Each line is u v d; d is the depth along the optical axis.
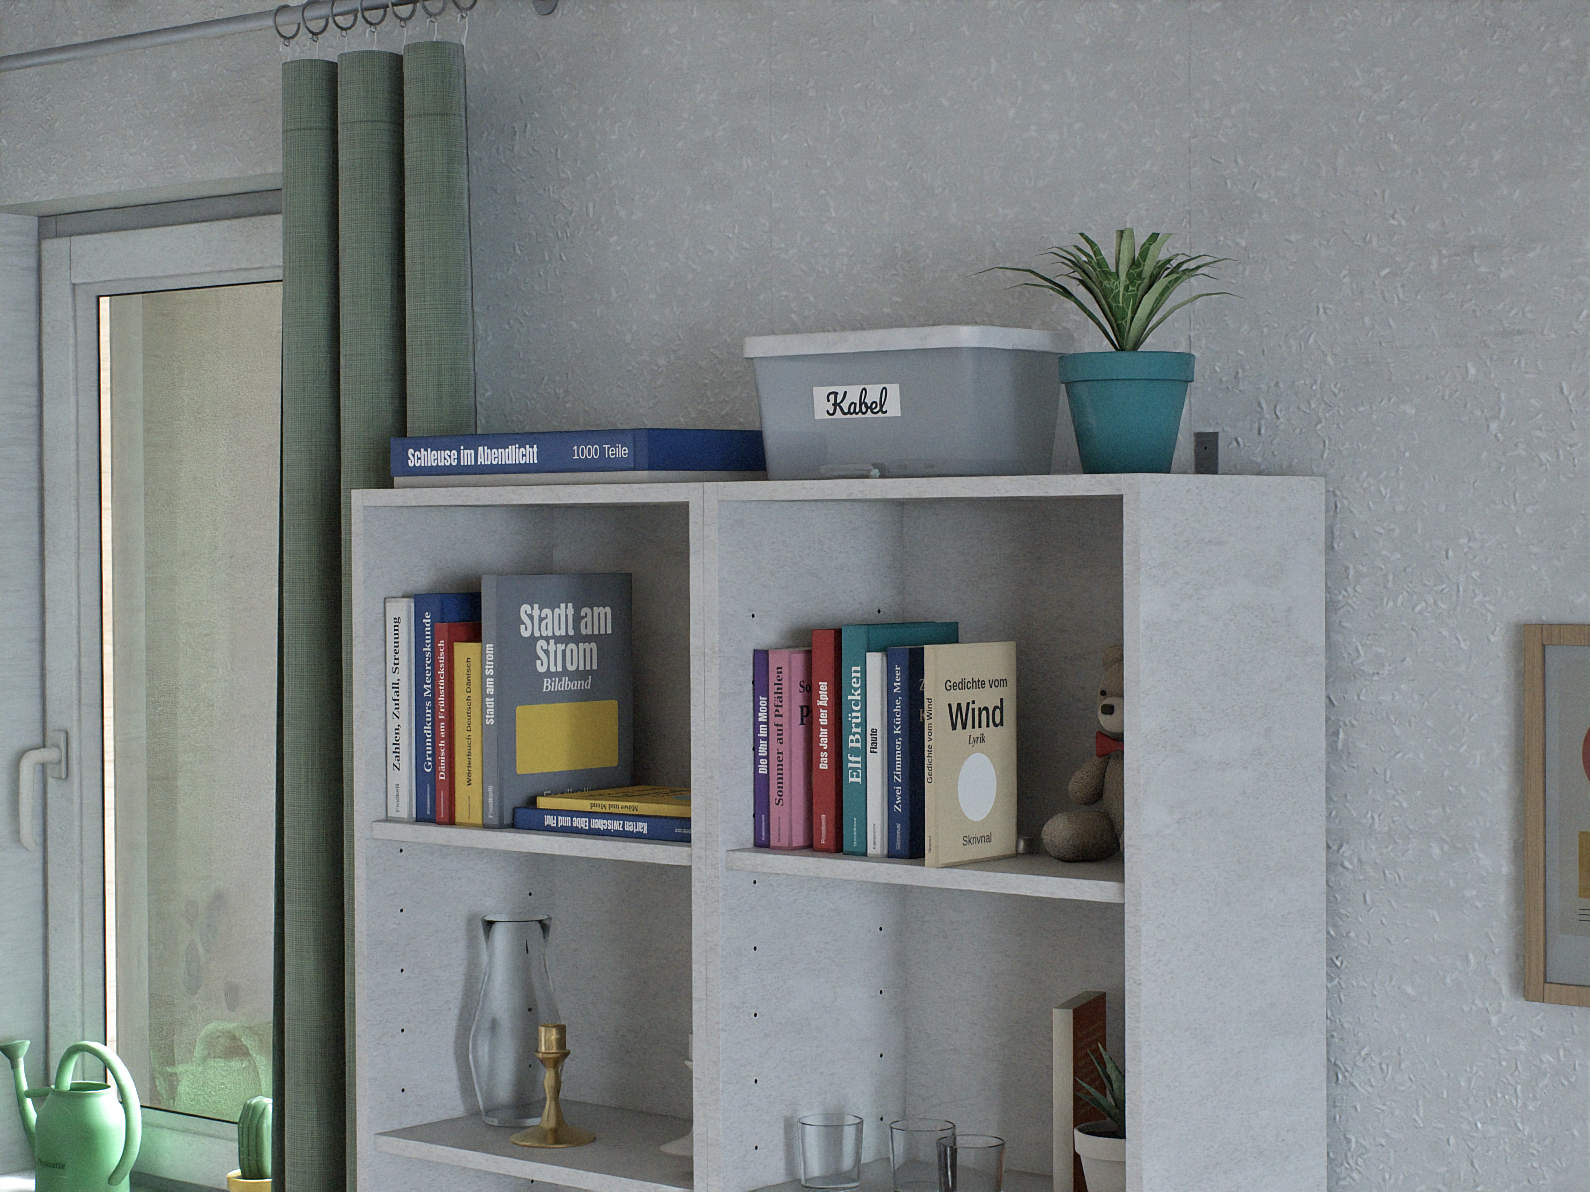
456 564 3.410
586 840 3.113
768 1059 3.044
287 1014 3.615
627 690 3.363
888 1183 3.054
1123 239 2.802
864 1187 3.036
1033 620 3.091
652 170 3.467
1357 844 2.905
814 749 2.973
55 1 4.162
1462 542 2.829
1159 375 2.788
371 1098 3.323
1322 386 2.920
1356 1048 2.910
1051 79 3.115
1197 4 3.002
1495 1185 2.819
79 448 4.325
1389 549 2.878
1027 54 3.133
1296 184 2.935
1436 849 2.852
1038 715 3.089
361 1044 3.323
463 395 3.478
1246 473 2.976
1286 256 2.943
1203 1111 2.749
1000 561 3.116
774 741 2.994
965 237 3.188
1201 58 3.000
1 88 4.243
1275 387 2.953
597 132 3.521
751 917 3.023
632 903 3.452
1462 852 2.835
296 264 3.587
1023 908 3.105
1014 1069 3.116
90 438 4.330
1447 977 2.847
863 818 2.927
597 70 3.519
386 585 3.333
